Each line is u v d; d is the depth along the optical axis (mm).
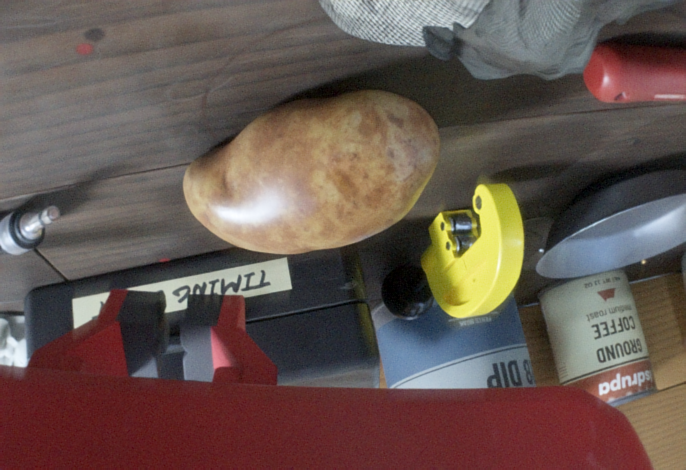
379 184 232
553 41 173
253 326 369
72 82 213
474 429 115
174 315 374
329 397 122
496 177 365
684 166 403
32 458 101
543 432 114
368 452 110
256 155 238
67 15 181
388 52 236
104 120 240
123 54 206
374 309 584
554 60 184
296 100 248
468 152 328
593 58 247
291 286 376
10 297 396
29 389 116
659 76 243
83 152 257
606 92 246
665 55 246
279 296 374
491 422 117
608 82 242
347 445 111
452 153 326
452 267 392
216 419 115
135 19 192
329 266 378
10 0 167
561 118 309
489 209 345
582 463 106
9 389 115
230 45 215
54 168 263
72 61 202
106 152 262
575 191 409
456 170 346
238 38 213
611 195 371
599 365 593
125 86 223
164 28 199
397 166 230
